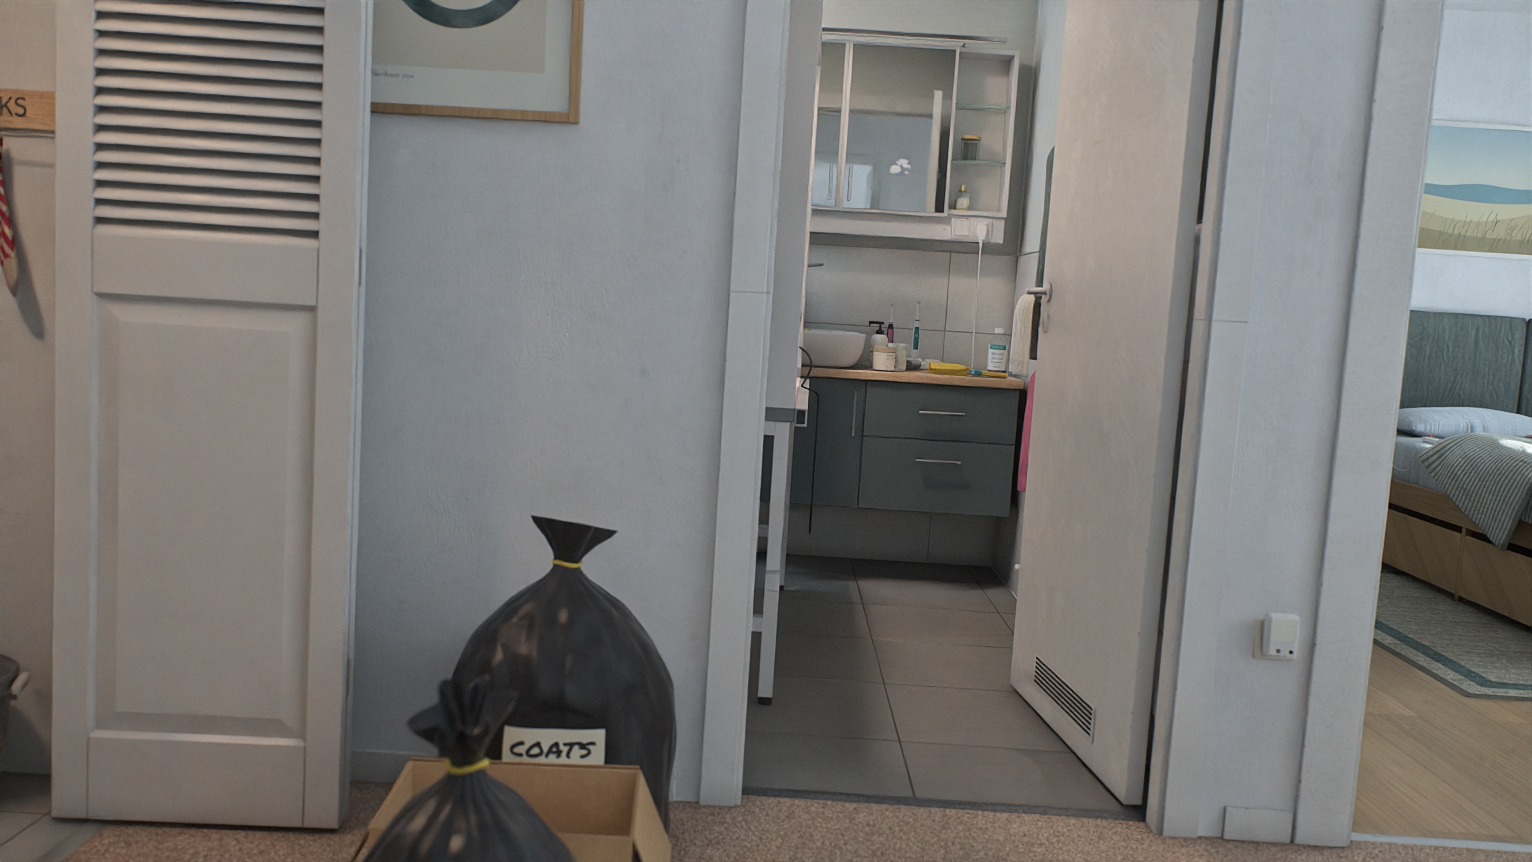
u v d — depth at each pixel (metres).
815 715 3.151
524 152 2.448
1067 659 3.042
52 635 2.488
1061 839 2.496
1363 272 2.426
